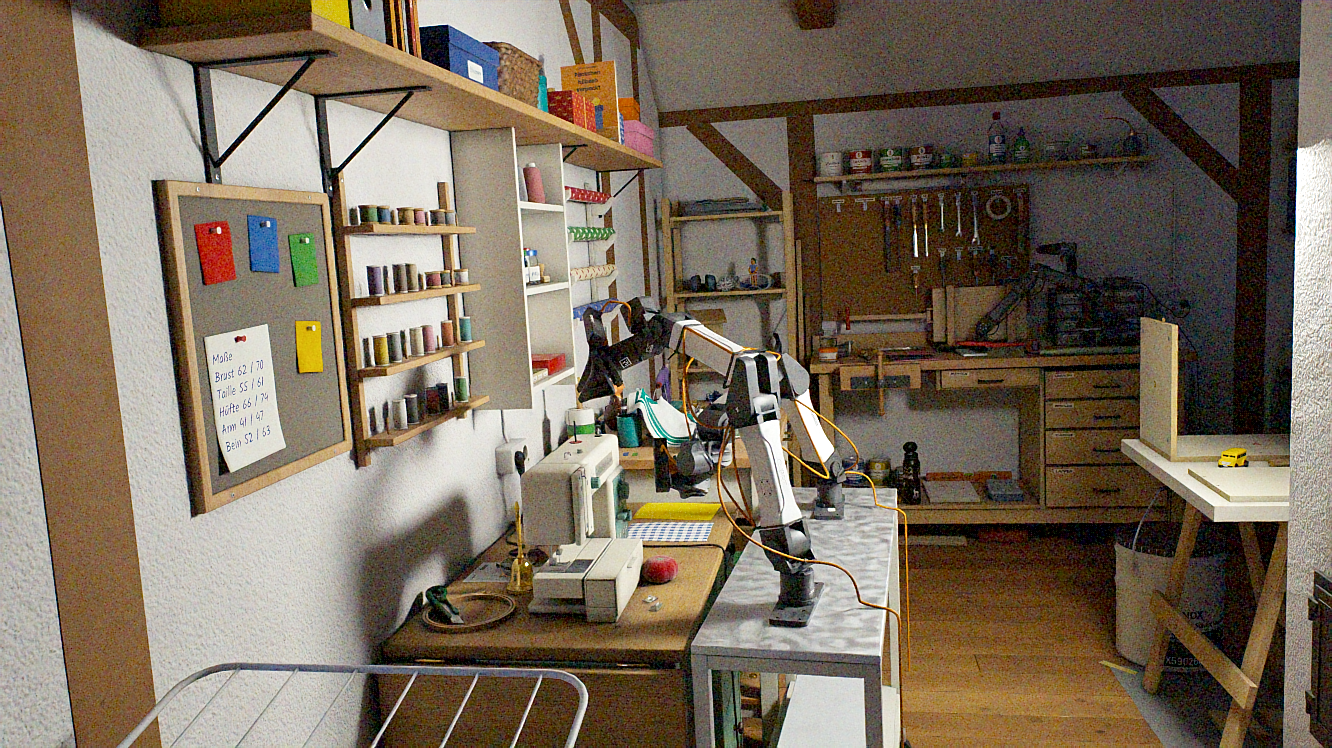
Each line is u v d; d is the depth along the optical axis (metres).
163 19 1.224
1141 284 4.528
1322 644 1.723
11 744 0.994
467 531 2.208
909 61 4.431
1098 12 4.142
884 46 4.367
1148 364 2.859
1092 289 4.052
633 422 2.807
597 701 1.662
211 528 1.318
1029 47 4.322
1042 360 4.111
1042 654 3.257
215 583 1.322
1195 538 2.865
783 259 4.794
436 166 2.103
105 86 1.152
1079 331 4.118
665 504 2.588
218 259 1.329
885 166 4.514
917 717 2.881
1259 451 2.695
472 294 2.219
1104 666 3.144
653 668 1.661
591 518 1.862
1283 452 2.669
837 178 4.514
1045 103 4.495
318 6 1.204
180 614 1.251
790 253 4.449
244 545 1.389
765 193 4.765
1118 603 3.211
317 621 1.573
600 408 3.459
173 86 1.271
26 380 1.027
